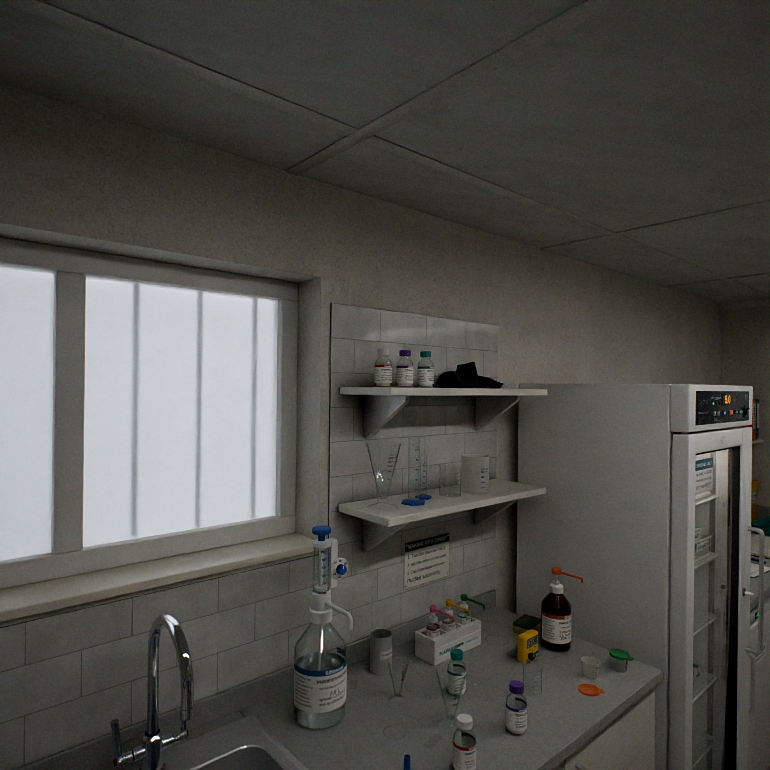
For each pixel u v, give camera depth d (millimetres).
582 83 1032
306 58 963
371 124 1192
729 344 3599
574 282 2426
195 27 883
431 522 1833
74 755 1134
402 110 1130
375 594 1675
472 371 1761
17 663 1073
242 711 1371
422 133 1243
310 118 1171
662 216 1817
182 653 1016
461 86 1038
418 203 1717
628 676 1560
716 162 1382
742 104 1101
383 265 1694
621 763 1474
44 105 1101
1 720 1057
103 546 1292
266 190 1428
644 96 1075
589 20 855
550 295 2302
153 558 1364
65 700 1128
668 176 1476
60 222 1121
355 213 1621
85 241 1186
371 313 1655
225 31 892
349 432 1604
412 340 1768
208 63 981
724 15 840
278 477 1606
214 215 1336
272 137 1271
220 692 1349
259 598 1417
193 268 1425
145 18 863
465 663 1623
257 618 1414
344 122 1195
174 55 955
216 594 1340
